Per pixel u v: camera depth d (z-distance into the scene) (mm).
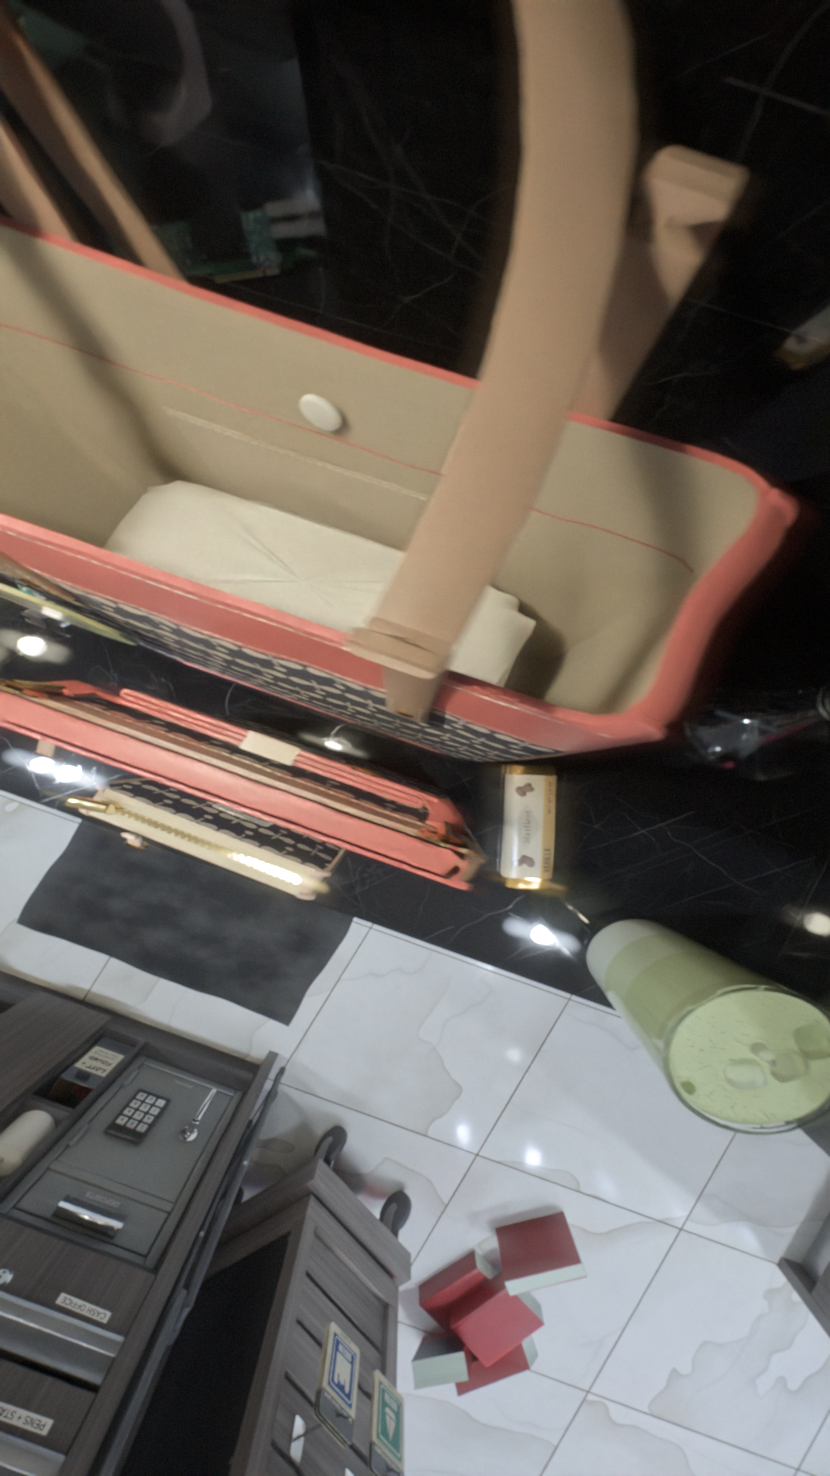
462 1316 1152
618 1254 1239
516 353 76
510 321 75
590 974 332
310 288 221
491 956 333
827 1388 1224
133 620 192
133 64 162
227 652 187
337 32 138
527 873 318
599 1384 1223
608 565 186
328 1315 886
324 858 267
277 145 171
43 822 1291
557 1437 1217
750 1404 1221
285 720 341
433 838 138
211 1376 792
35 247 126
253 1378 754
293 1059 1261
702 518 140
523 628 227
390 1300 997
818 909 314
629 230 83
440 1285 1203
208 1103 1052
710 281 166
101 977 1271
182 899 1277
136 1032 1187
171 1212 845
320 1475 700
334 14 135
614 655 217
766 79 120
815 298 160
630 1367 1225
